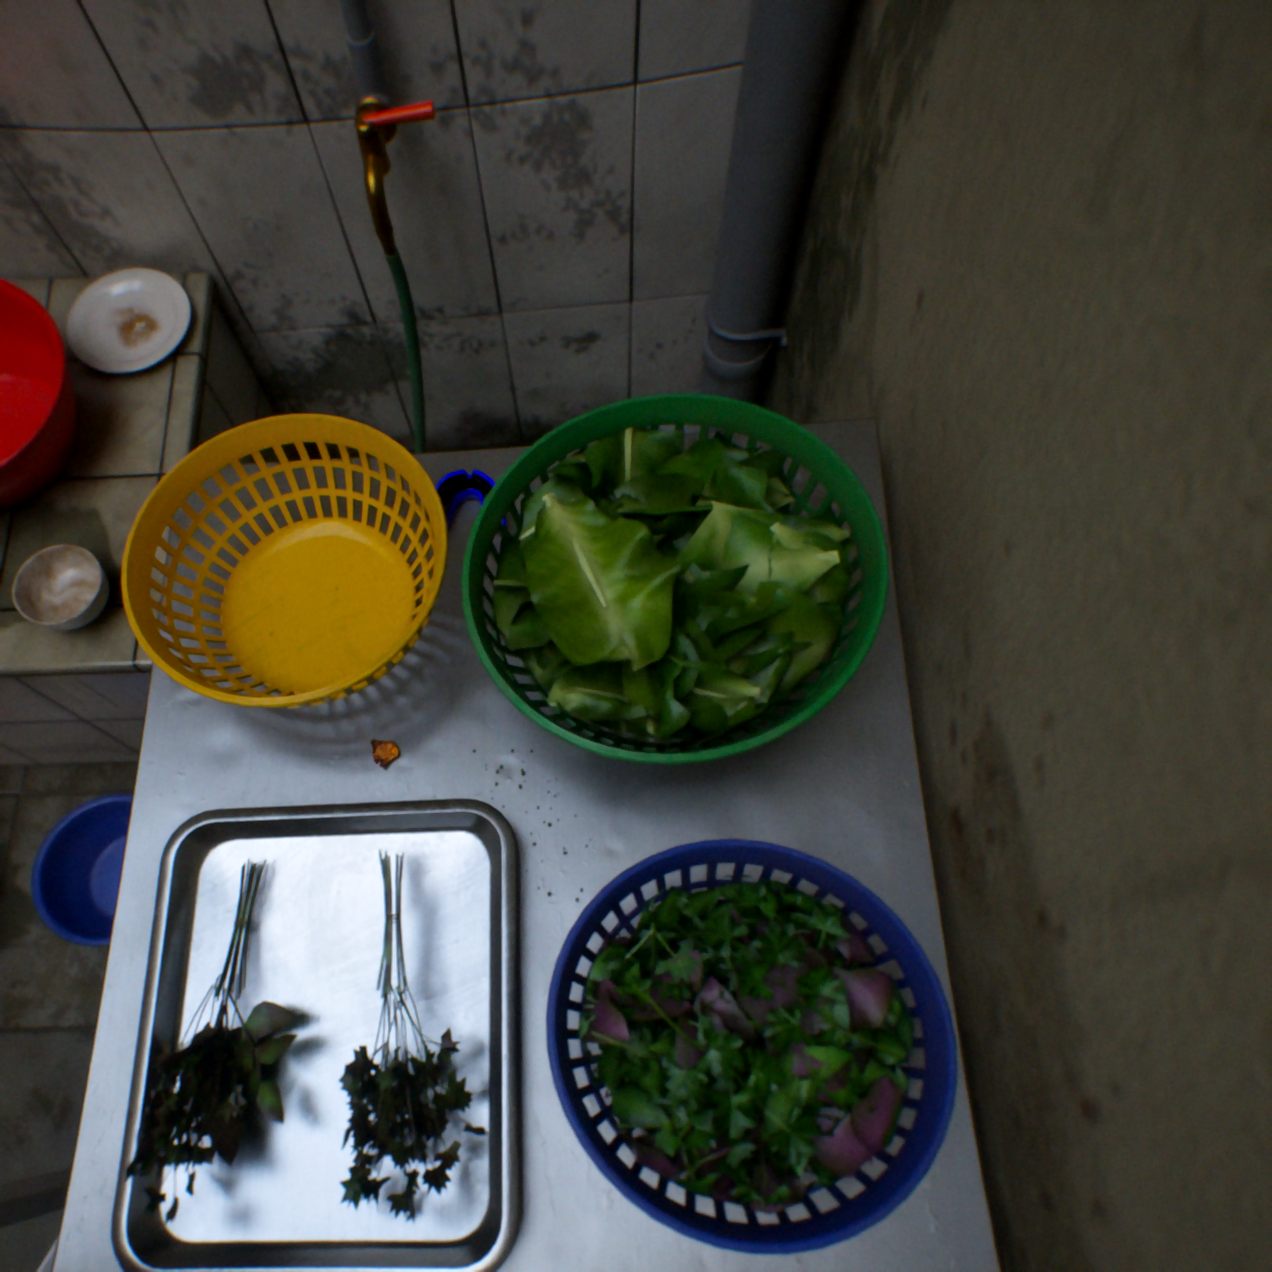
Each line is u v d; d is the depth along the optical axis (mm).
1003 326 558
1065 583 483
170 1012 648
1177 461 397
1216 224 393
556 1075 535
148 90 1119
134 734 1436
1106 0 498
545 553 592
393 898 661
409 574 737
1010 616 547
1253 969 361
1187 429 393
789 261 1182
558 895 648
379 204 1050
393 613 734
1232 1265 396
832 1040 522
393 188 1208
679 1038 528
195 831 677
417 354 1257
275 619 745
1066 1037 498
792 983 531
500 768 683
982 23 632
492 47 1058
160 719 730
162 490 696
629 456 663
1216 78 412
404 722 705
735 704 600
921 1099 524
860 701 666
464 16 1034
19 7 1074
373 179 1036
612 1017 540
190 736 723
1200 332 391
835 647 627
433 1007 633
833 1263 560
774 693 617
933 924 613
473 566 636
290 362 1498
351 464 728
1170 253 415
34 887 1430
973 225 609
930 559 678
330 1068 629
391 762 695
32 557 1144
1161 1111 422
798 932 551
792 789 652
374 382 1537
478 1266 564
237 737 717
